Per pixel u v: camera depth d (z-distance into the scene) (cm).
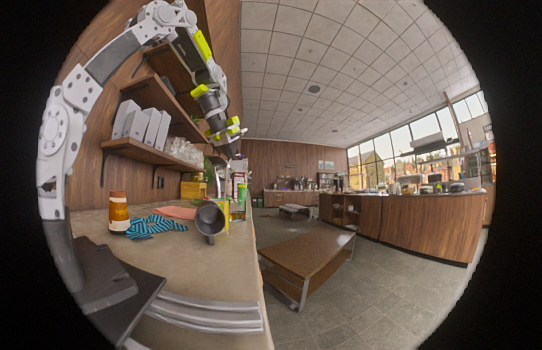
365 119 430.9
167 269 14.4
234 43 137.5
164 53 41.1
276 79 296.3
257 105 424.8
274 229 315.2
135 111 31.0
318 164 775.4
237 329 6.2
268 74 278.3
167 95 48.3
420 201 89.5
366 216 196.7
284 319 59.4
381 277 77.2
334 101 364.1
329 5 75.0
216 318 6.3
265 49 199.5
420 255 67.3
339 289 85.1
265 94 363.5
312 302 75.8
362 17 72.2
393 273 72.6
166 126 58.6
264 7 99.4
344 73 235.0
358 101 332.1
